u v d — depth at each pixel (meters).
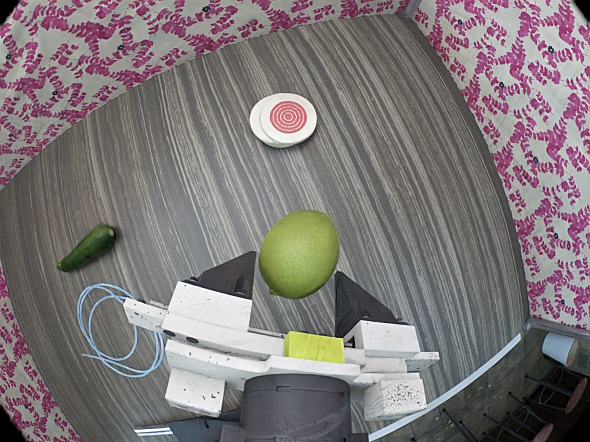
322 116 0.521
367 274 0.501
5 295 0.404
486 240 0.527
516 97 0.394
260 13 0.455
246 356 0.126
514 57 0.344
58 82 0.333
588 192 0.280
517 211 0.516
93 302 0.455
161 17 0.352
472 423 1.196
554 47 0.230
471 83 0.507
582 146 0.267
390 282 0.503
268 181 0.503
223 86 0.513
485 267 0.522
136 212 0.480
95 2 0.231
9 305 0.408
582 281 0.322
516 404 1.229
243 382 0.125
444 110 0.546
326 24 0.545
